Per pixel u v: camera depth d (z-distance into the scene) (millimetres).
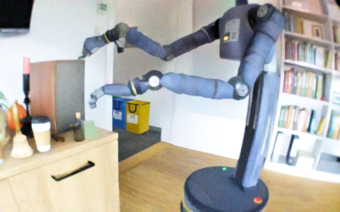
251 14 628
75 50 1039
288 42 1384
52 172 542
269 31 554
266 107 846
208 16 1803
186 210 986
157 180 1540
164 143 2316
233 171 1181
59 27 908
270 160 1695
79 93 767
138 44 876
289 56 1410
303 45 1292
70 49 1009
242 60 640
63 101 697
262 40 578
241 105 1823
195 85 642
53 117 681
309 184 1271
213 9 1756
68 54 1006
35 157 505
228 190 971
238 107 1843
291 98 1667
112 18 1193
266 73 808
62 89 683
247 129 971
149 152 2051
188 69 2026
